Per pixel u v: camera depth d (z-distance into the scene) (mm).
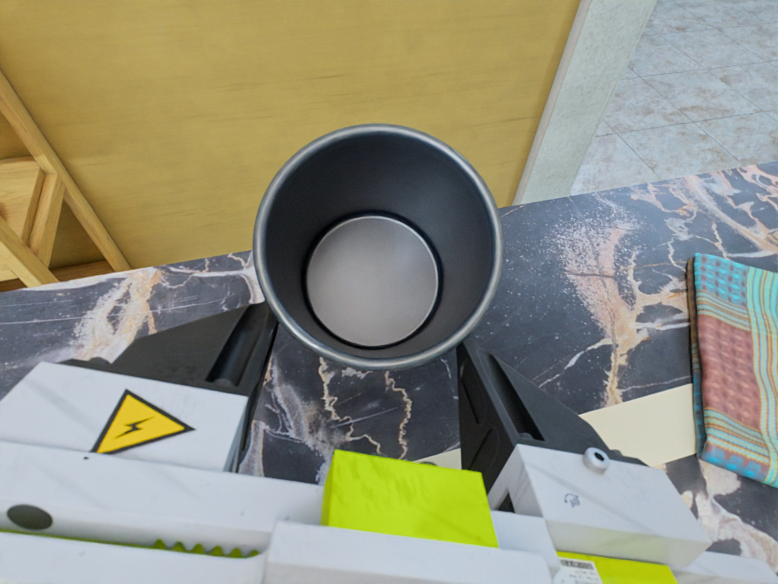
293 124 951
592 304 329
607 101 1104
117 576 64
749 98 2320
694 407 280
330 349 136
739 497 252
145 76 798
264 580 63
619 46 990
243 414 100
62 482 72
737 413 268
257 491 80
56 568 63
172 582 66
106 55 755
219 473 81
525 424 130
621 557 102
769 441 259
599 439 127
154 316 306
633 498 106
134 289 319
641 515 102
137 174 938
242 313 139
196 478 79
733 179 426
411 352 144
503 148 1172
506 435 118
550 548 87
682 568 105
